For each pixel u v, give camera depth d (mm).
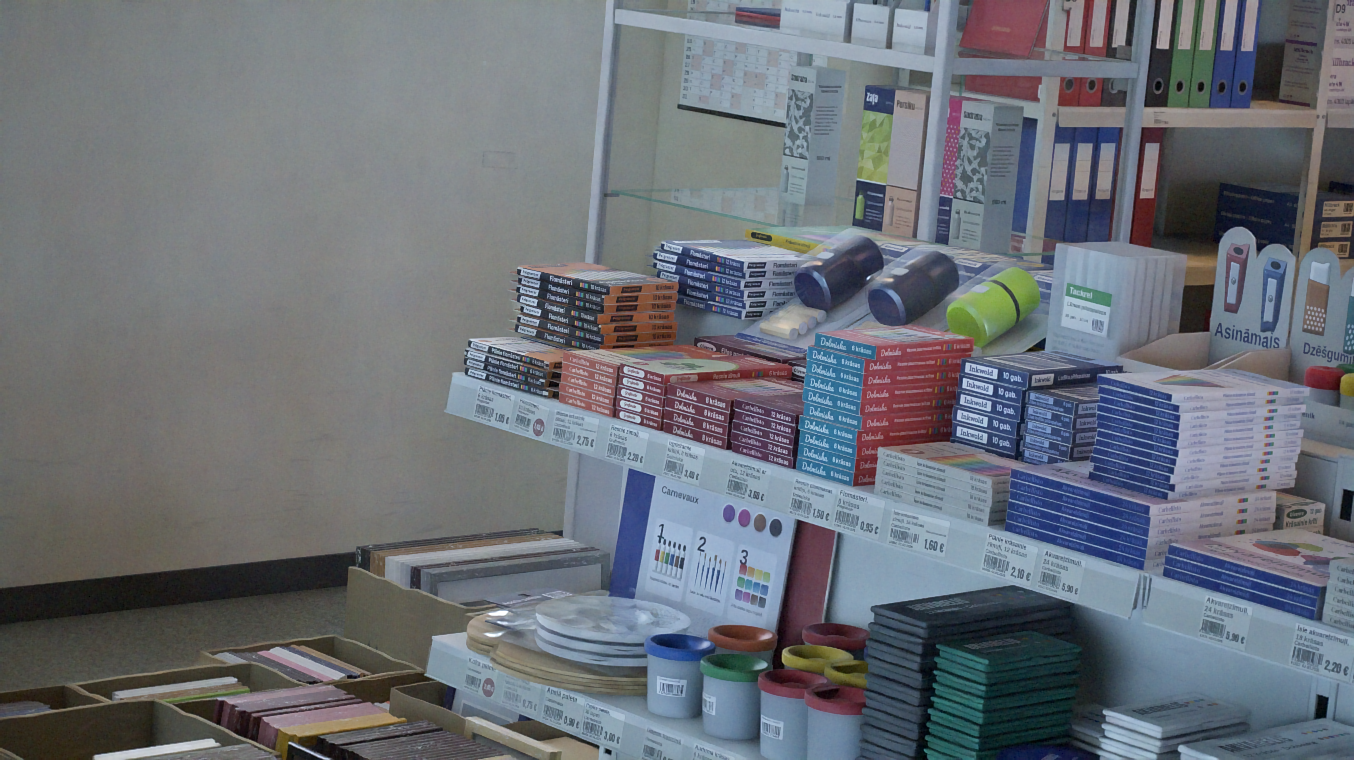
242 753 4953
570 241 8124
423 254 7824
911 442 3253
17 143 7033
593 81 8080
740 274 3670
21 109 7025
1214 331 3487
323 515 7766
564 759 5286
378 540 7890
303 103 7512
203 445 7499
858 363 3192
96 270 7223
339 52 7554
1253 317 3449
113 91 7169
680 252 3742
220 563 7591
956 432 3245
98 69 7134
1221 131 8707
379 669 6026
